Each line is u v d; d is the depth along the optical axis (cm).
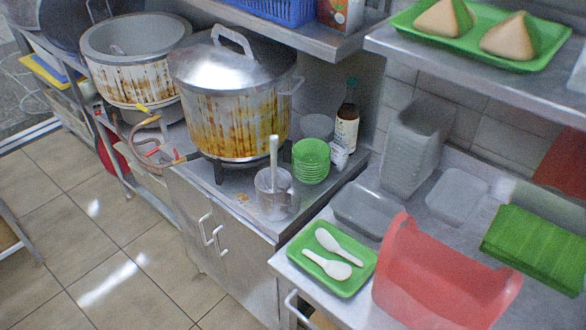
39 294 188.6
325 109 145.9
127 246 208.2
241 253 138.5
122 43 178.6
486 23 86.2
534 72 72.1
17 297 187.5
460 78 73.3
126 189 227.3
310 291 94.5
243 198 125.1
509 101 69.5
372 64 121.6
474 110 107.8
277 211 115.4
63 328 176.8
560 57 76.0
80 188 238.2
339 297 93.4
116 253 205.1
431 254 94.3
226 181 130.5
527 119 99.6
